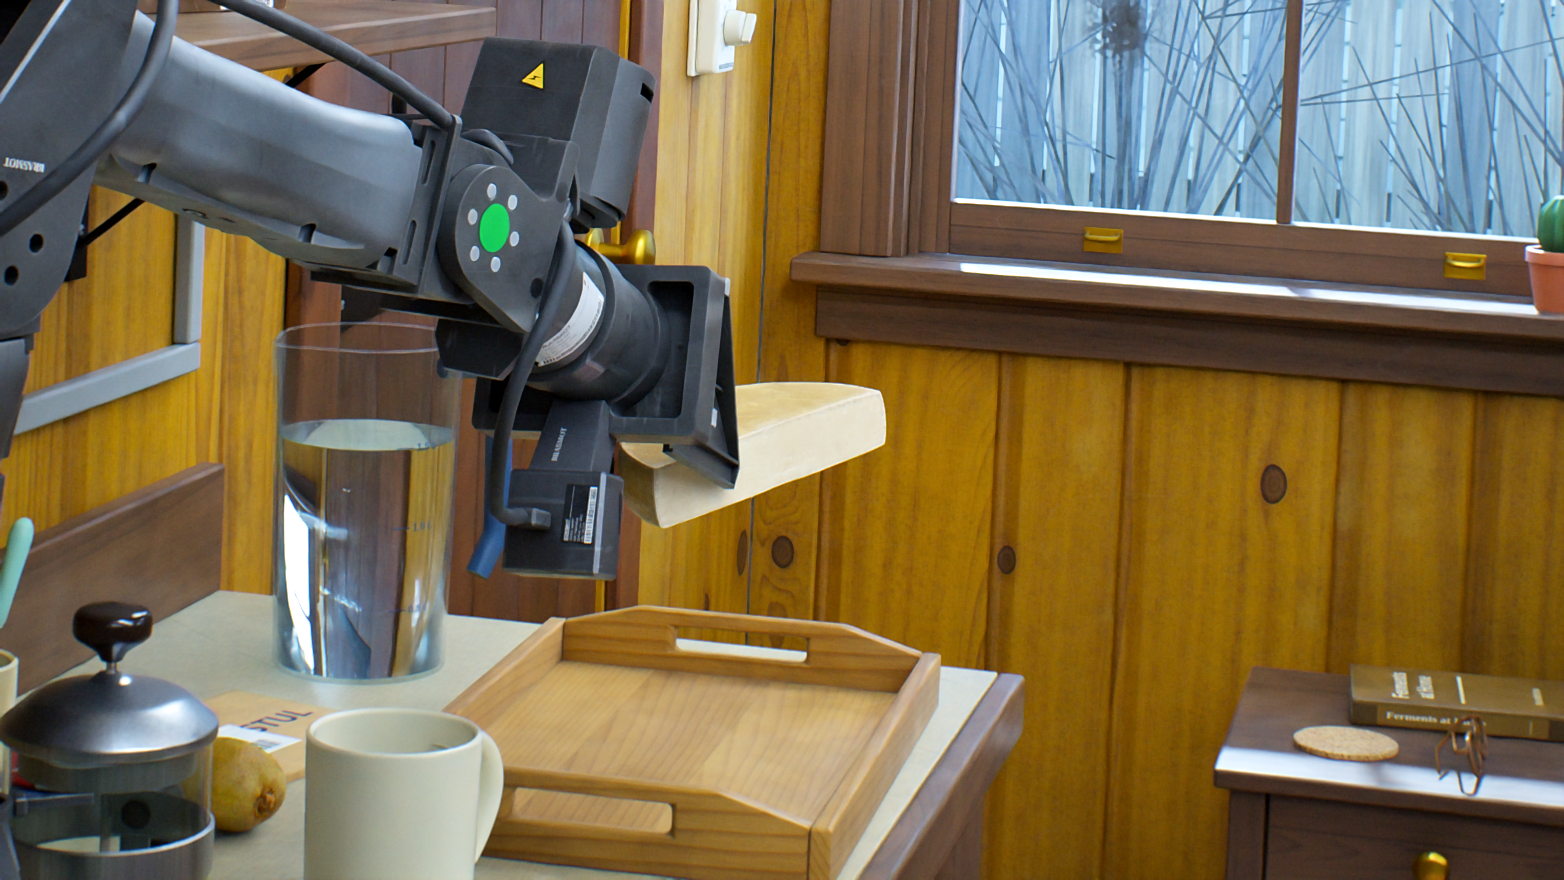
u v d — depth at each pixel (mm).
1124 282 3490
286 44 1647
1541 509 3460
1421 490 3490
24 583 1822
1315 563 3521
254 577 2213
